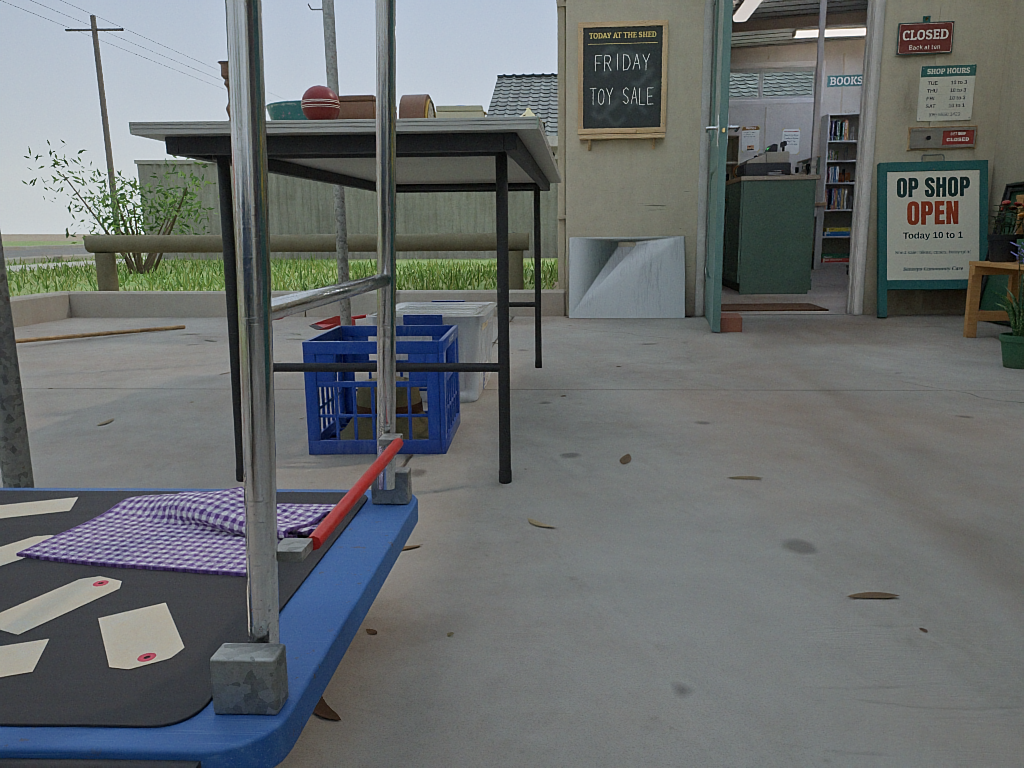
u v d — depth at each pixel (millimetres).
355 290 884
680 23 4779
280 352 3730
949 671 1022
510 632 1124
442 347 1967
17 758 617
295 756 869
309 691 697
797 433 2182
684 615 1169
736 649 1075
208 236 5480
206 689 682
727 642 1093
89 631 784
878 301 4812
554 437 2165
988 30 4689
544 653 1068
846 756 861
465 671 1028
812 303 5779
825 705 951
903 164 4805
